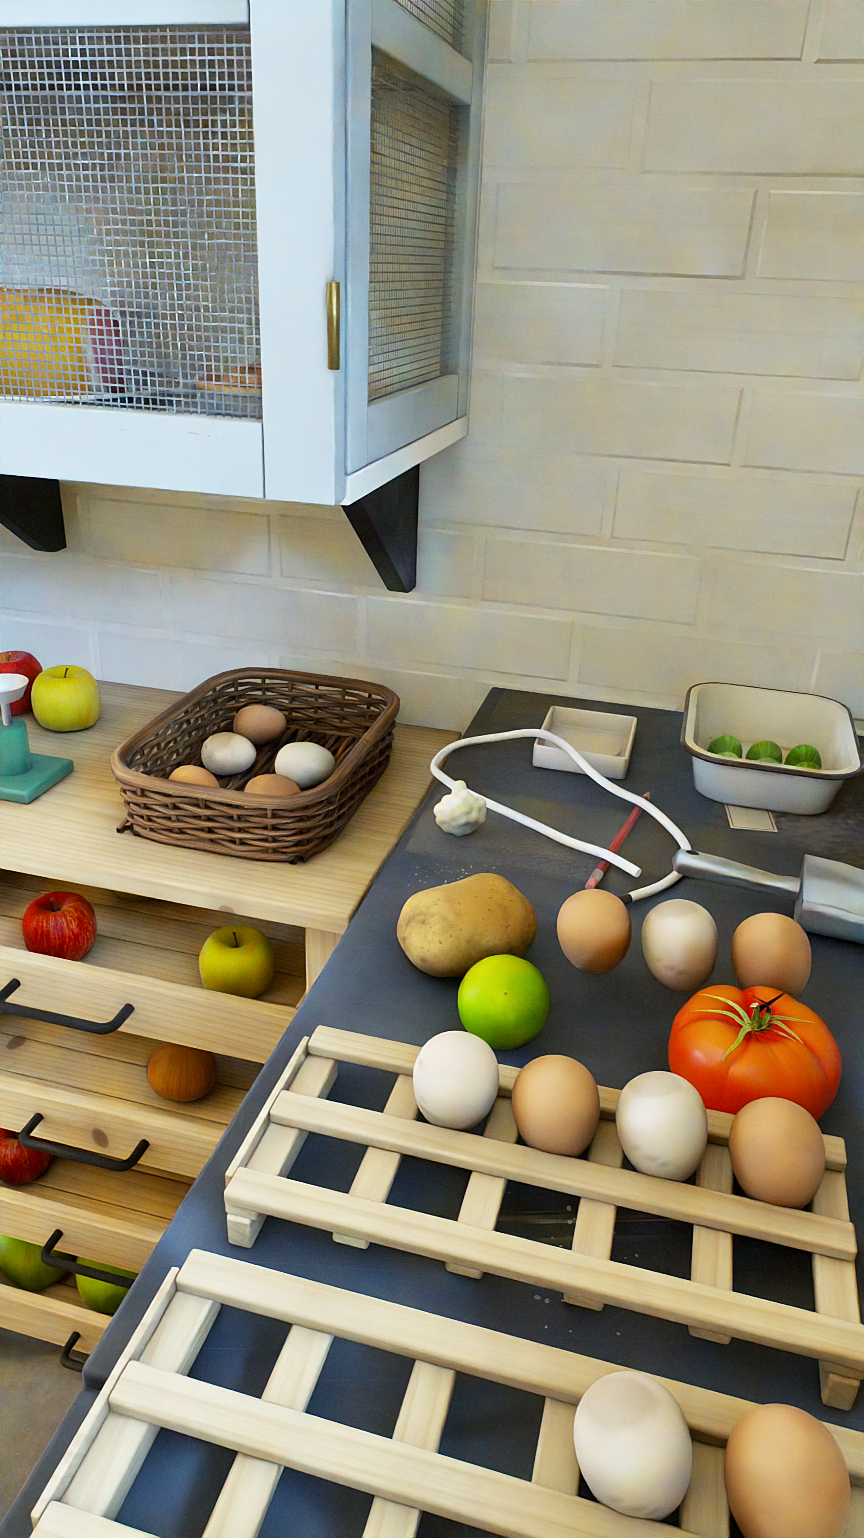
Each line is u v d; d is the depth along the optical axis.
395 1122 0.508
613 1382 0.365
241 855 0.899
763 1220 0.463
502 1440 0.406
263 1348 0.437
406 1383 0.425
